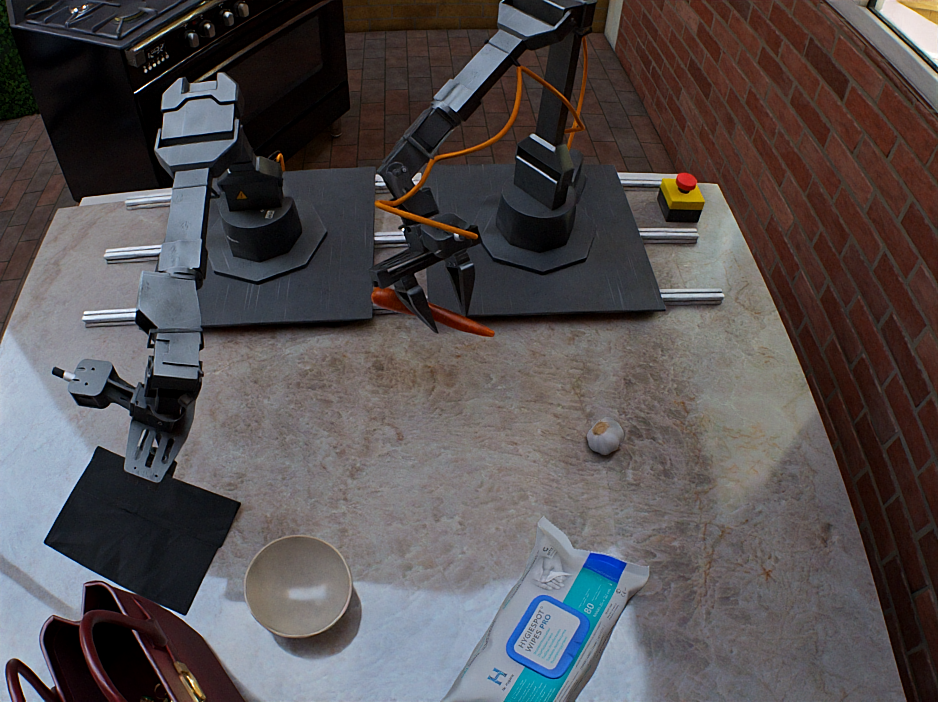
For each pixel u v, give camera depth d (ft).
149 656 1.738
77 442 3.039
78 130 5.881
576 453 3.113
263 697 2.383
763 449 3.136
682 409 3.274
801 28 4.941
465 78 2.745
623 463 3.085
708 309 3.686
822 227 5.126
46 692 1.565
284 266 3.628
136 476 2.191
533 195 3.648
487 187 4.121
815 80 4.897
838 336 4.987
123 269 3.760
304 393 3.272
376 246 3.878
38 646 2.396
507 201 3.633
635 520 2.909
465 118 2.767
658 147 8.528
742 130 6.374
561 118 3.255
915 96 3.721
